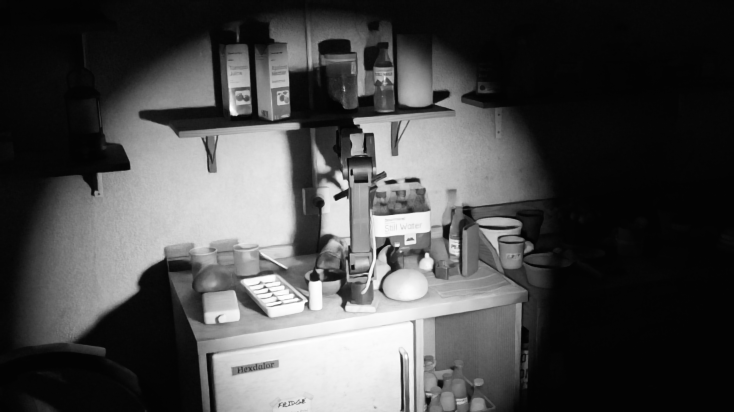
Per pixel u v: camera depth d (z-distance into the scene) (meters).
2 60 2.367
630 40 3.052
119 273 2.617
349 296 2.388
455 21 2.804
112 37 2.452
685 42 3.135
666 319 3.413
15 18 2.355
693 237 2.856
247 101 2.521
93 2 2.414
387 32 2.735
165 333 2.713
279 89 2.474
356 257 2.269
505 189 3.020
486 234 2.812
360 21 2.694
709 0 3.129
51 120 2.448
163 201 2.616
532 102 2.774
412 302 2.333
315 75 2.684
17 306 2.536
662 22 3.081
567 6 2.934
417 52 2.615
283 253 2.744
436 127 2.871
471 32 2.833
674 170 3.255
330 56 2.571
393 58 2.762
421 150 2.872
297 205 2.764
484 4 2.826
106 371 2.304
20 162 2.288
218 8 2.537
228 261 2.687
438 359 3.031
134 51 2.484
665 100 3.163
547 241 2.987
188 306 2.340
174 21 2.503
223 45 2.467
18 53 2.378
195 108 2.583
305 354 2.237
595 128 3.086
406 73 2.638
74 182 2.512
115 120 2.509
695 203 3.233
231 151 2.651
